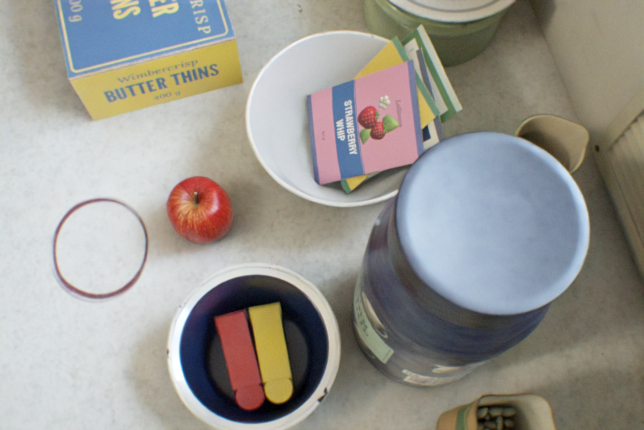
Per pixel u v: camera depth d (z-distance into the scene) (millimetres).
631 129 597
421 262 380
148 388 612
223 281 588
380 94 627
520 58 745
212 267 653
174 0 661
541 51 749
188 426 601
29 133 698
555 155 654
